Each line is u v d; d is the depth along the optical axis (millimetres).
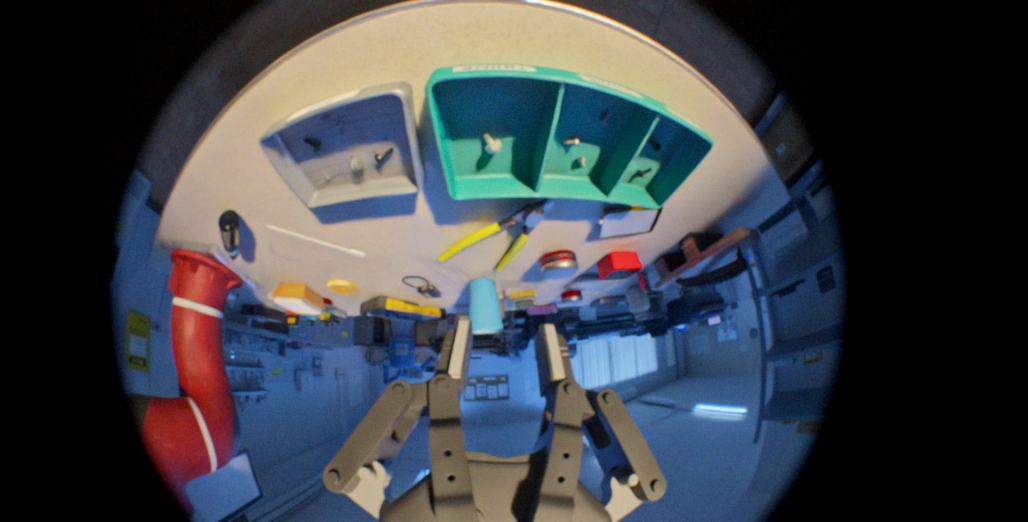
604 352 4631
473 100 88
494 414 4336
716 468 602
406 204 184
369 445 57
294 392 2117
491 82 76
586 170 140
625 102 72
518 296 499
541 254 306
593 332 2169
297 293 335
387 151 115
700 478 657
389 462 67
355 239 231
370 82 66
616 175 122
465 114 97
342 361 3597
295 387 2168
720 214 150
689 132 71
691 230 206
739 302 2467
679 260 286
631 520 694
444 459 53
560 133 109
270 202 131
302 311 416
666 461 1284
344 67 51
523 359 4712
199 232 104
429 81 60
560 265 282
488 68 60
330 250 247
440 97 83
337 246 238
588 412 73
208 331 152
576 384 80
